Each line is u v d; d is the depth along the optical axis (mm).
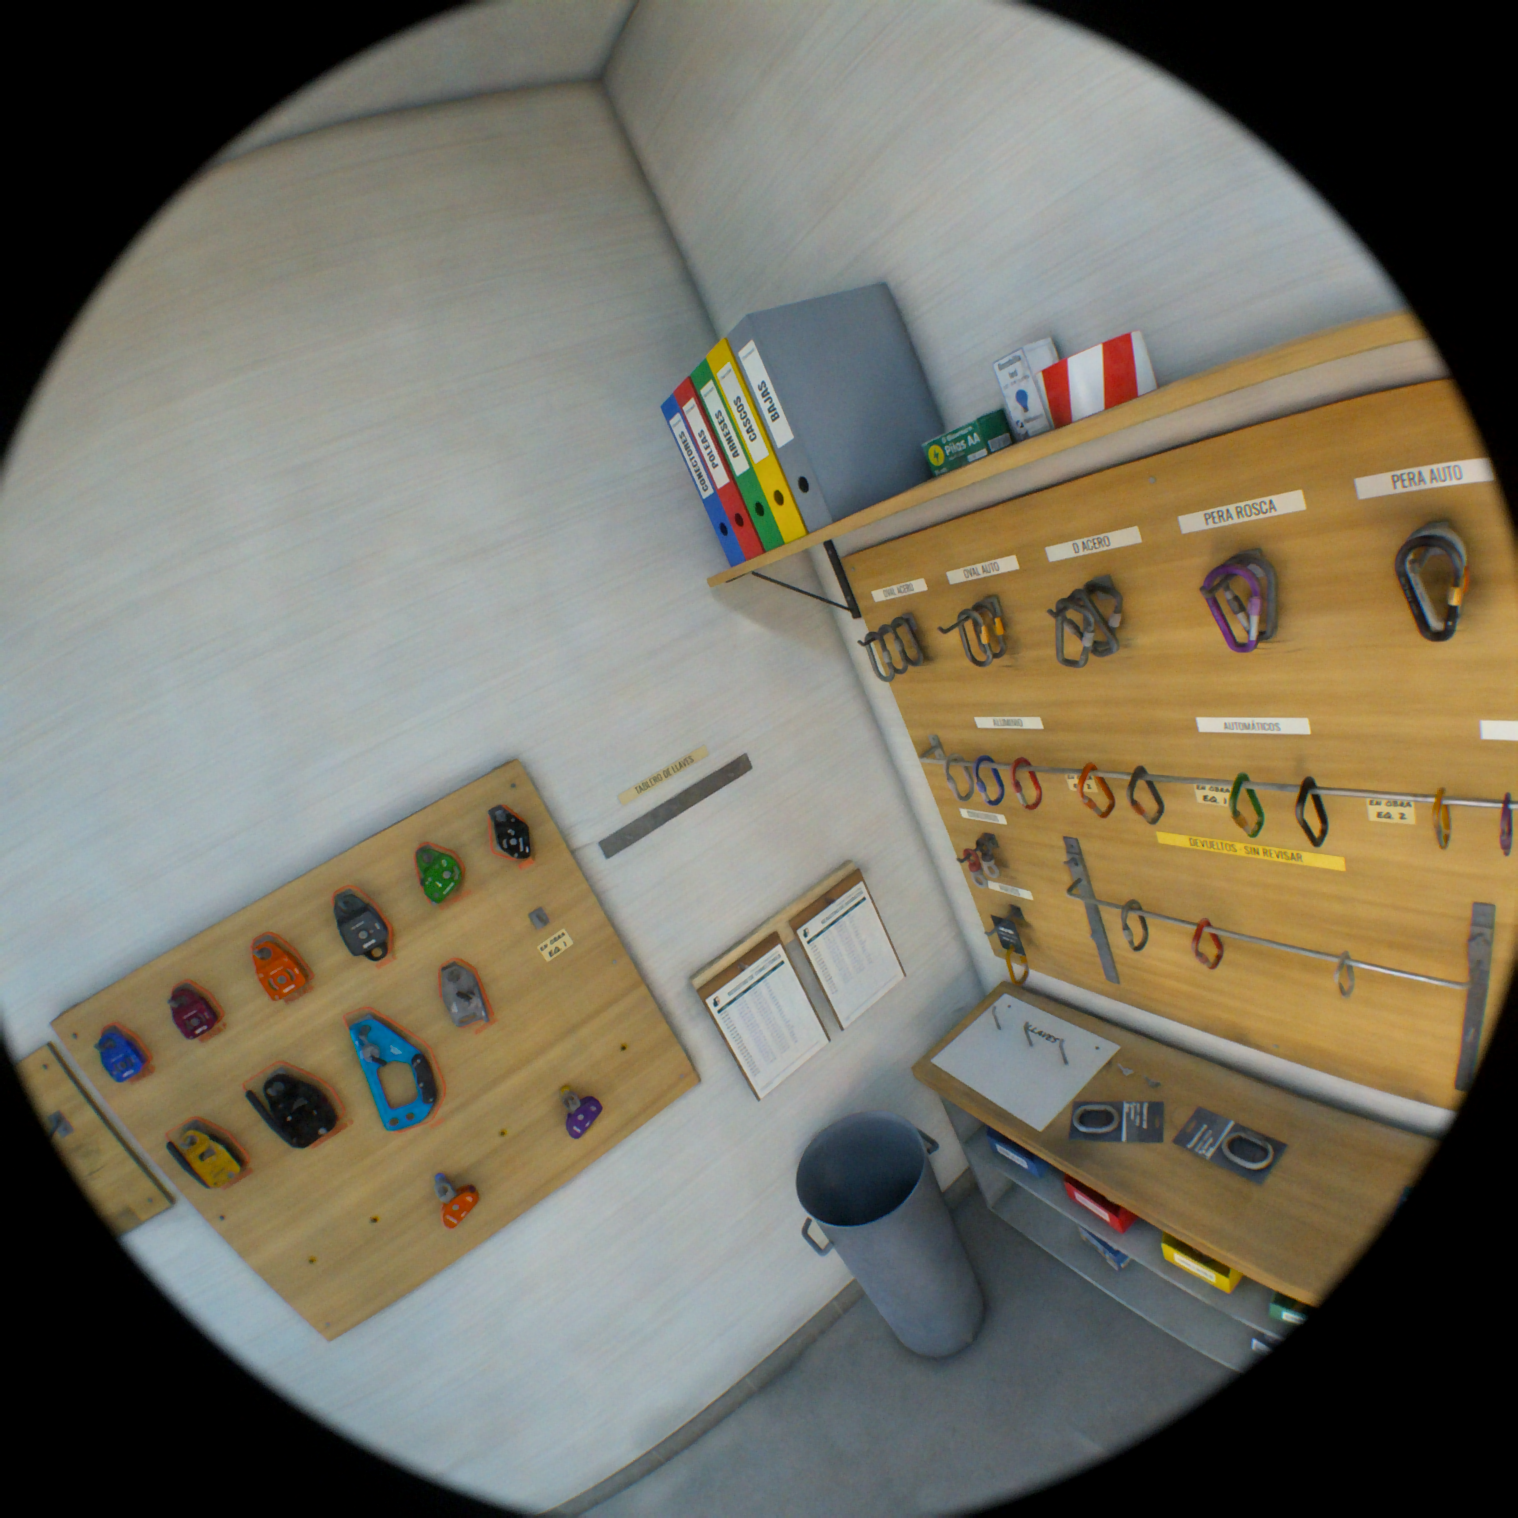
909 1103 1809
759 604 1537
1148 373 719
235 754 1086
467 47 1033
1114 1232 1312
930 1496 1209
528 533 1299
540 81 1231
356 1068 1152
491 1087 1264
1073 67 668
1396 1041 914
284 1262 1088
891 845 1740
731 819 1525
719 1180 1547
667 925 1463
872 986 1689
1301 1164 1007
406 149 1142
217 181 987
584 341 1329
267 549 1095
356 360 1140
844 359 1018
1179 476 839
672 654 1445
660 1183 1477
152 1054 997
